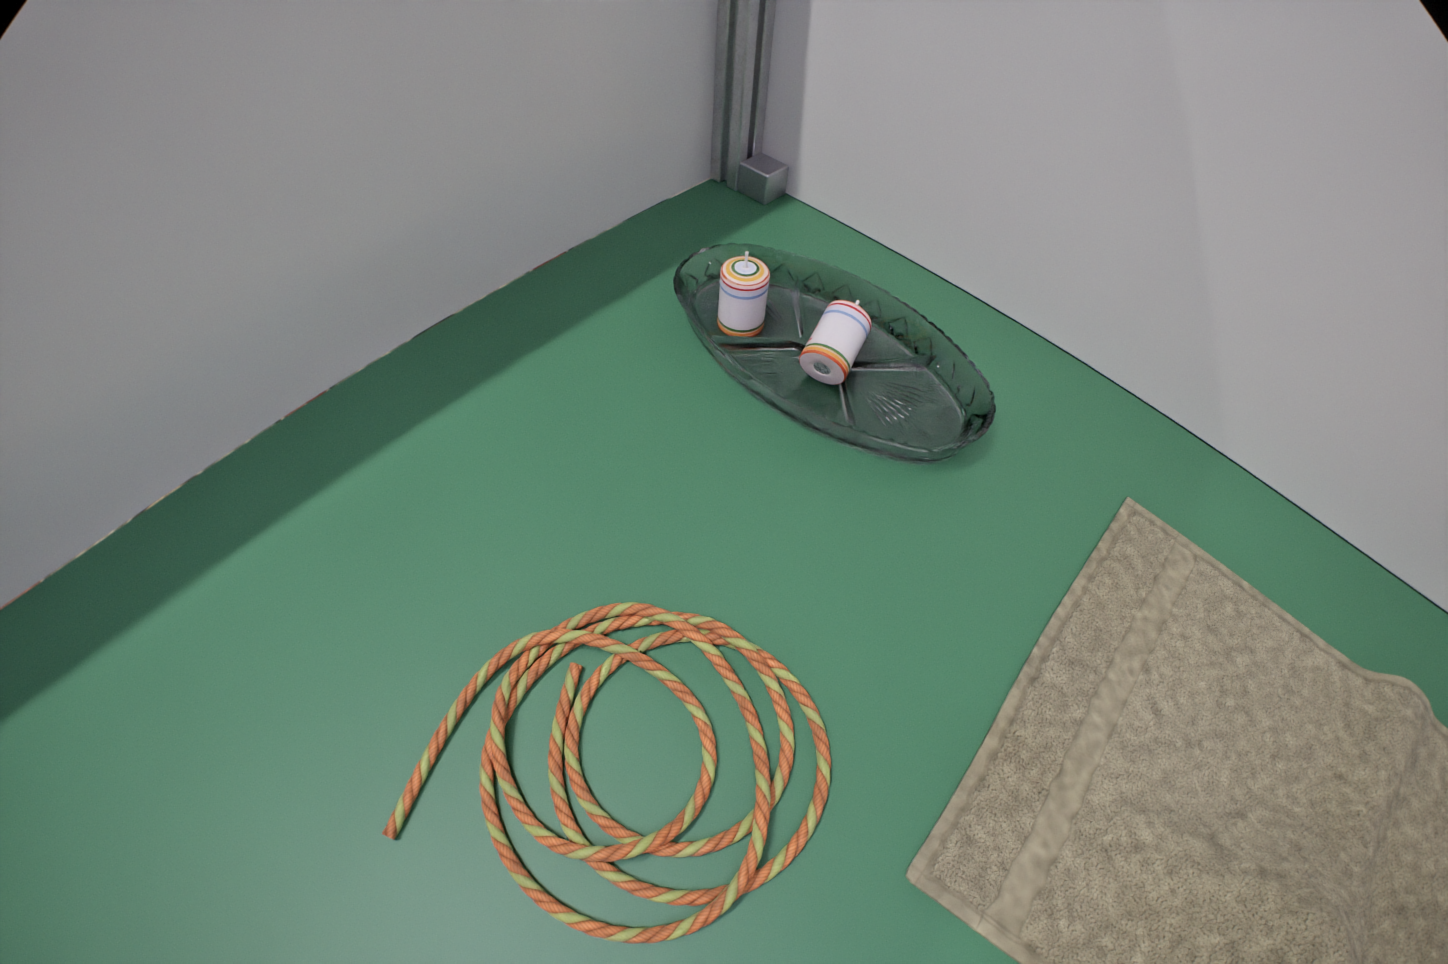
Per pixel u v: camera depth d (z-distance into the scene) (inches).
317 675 15.84
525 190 22.43
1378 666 17.41
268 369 19.00
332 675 15.87
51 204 12.27
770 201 28.30
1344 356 17.15
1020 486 20.44
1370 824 13.93
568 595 17.57
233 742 14.69
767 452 20.59
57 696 14.78
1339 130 14.21
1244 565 19.25
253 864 13.22
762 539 18.86
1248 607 18.22
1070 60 17.84
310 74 14.89
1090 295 22.15
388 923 12.88
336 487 19.01
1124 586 18.43
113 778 13.86
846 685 16.62
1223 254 18.14
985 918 13.50
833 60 23.20
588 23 19.88
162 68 12.42
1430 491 17.22
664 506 19.29
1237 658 17.26
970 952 13.22
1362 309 16.13
